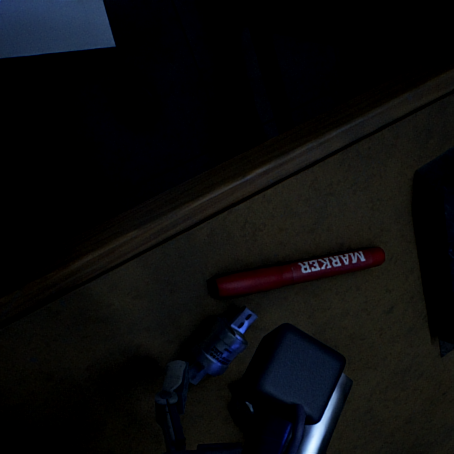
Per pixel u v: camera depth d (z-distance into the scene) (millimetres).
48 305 254
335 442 489
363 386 454
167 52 903
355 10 568
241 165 278
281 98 912
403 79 306
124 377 307
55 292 252
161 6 857
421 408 542
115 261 259
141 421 337
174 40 898
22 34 296
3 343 254
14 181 900
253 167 272
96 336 279
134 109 899
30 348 263
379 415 502
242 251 296
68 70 844
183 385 255
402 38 510
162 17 867
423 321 441
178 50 910
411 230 362
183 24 890
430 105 304
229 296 296
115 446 338
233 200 273
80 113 890
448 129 322
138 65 892
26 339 259
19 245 970
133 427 336
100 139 932
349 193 312
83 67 852
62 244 266
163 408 237
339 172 298
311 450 359
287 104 925
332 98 1126
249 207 281
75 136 908
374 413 495
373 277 371
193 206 263
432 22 466
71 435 313
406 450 587
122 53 869
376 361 441
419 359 477
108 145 945
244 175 269
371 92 304
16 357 262
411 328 438
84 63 849
